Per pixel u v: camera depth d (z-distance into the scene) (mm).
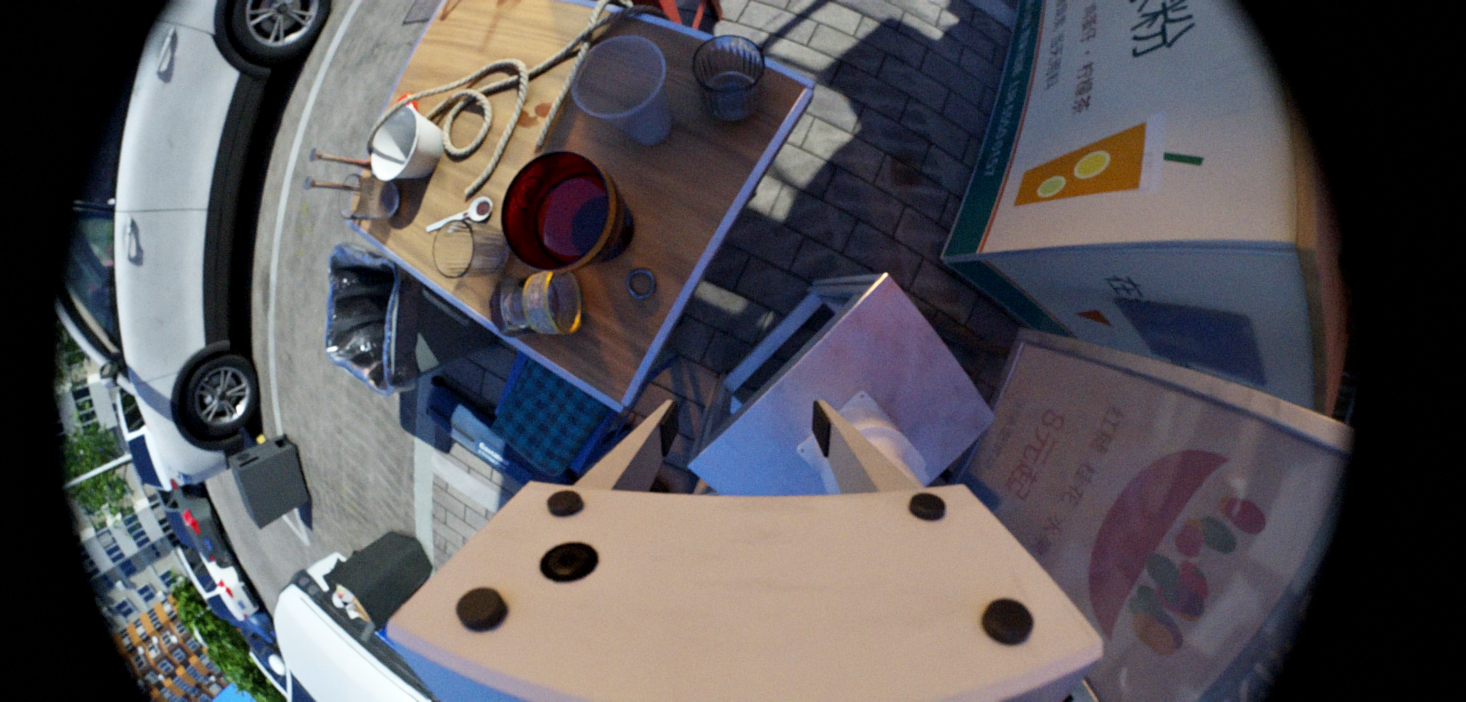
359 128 921
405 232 445
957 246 755
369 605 955
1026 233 498
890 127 790
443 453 1212
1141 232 238
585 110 378
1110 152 287
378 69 846
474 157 405
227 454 1154
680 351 1007
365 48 815
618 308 442
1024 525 446
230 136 613
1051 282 517
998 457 575
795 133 830
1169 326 293
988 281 747
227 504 2570
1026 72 528
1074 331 626
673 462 1092
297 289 1152
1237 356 168
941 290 882
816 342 462
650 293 429
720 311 969
